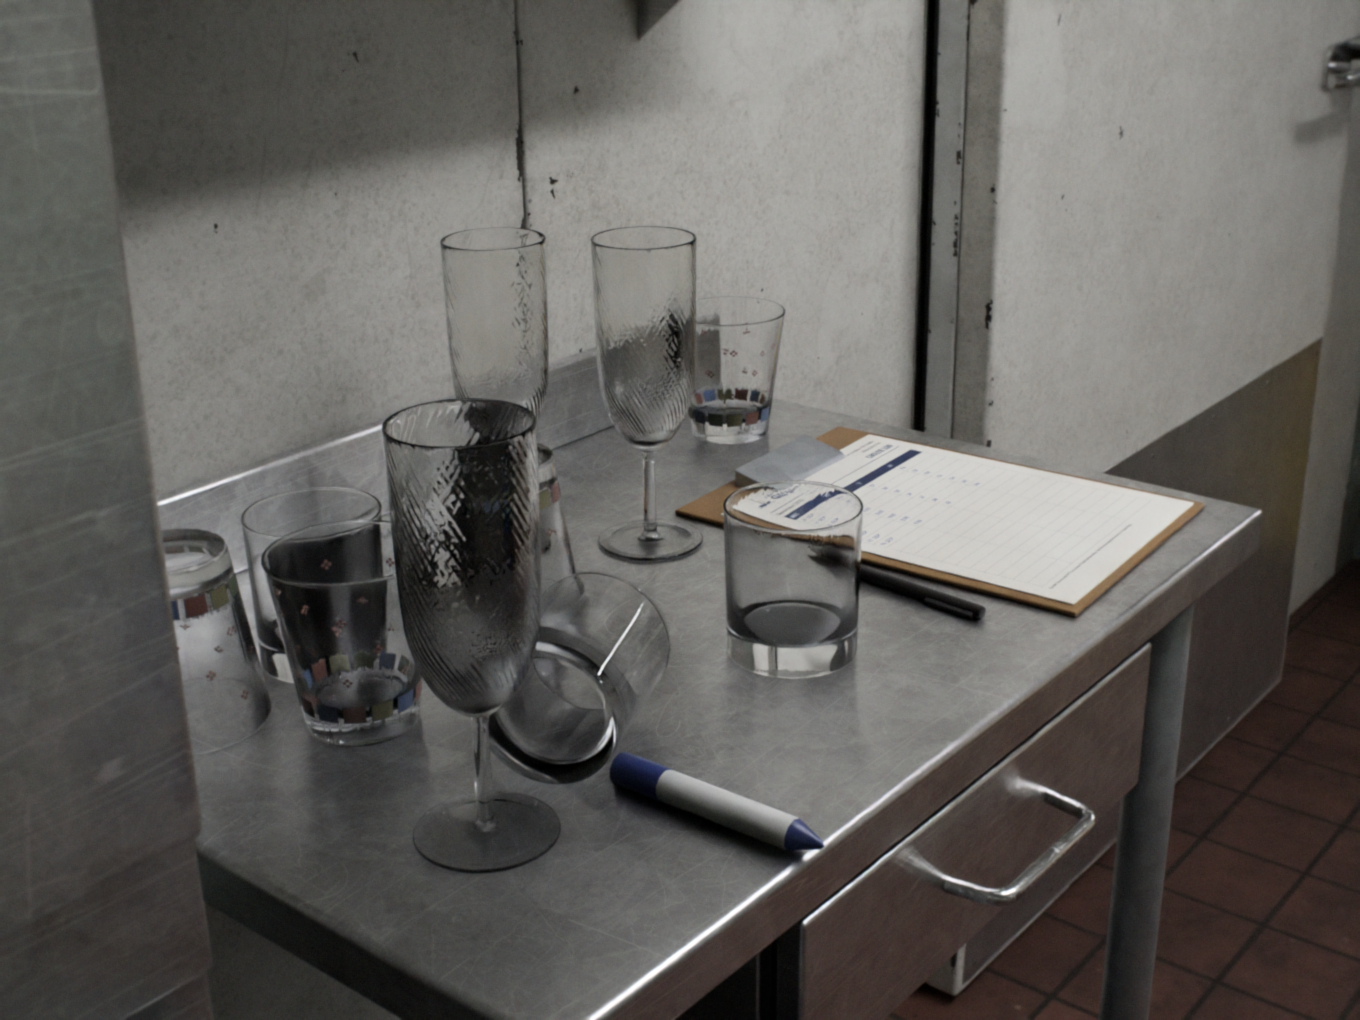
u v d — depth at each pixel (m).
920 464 1.319
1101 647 1.050
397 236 1.225
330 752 0.926
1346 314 2.973
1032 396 1.862
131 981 0.503
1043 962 2.159
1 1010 0.468
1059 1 1.715
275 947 1.286
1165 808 1.308
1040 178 1.766
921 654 1.025
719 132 1.486
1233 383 2.337
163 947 0.509
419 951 0.757
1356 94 2.767
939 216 1.758
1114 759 1.116
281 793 0.886
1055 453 1.940
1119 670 1.089
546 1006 0.720
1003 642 1.039
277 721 0.959
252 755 0.924
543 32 1.293
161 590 0.466
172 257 1.081
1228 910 2.254
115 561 0.452
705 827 0.850
